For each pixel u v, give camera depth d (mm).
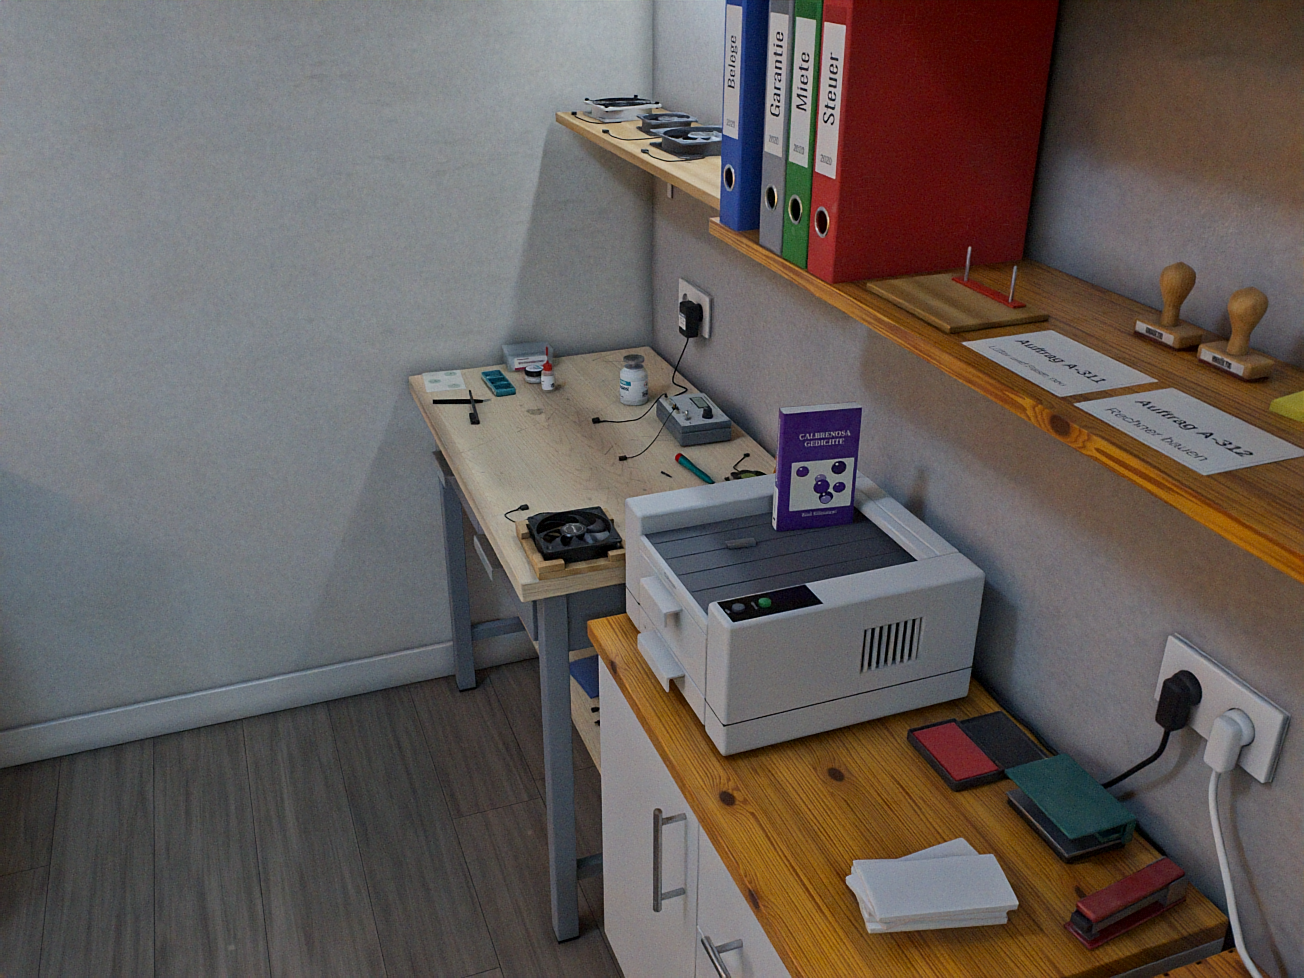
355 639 2755
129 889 2252
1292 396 990
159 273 2268
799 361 2021
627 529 1696
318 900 2227
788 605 1427
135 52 2099
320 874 2287
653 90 2451
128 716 2618
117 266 2237
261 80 2190
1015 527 1521
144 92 2131
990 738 1513
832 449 1618
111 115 2128
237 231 2286
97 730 2606
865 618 1458
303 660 2730
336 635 2732
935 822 1380
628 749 1722
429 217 2404
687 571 1562
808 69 1282
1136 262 1249
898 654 1506
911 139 1274
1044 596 1487
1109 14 1230
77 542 2430
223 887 2257
